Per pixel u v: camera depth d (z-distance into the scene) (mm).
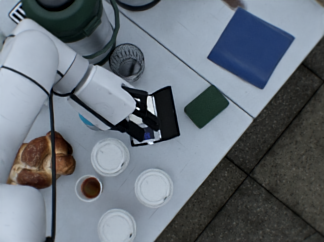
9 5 1185
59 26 855
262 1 1166
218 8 1167
